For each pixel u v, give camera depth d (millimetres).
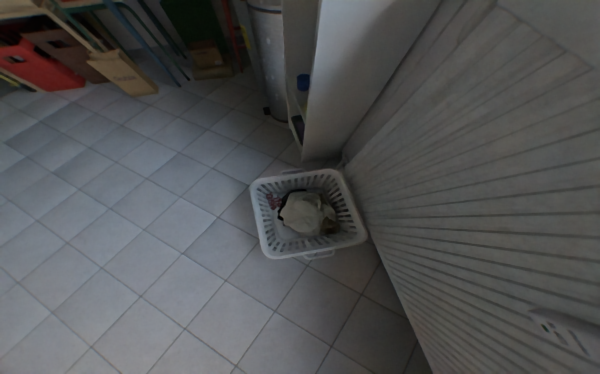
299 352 602
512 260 205
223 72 1141
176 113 1061
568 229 157
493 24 163
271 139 964
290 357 598
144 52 1259
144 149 961
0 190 886
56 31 879
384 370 578
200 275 706
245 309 656
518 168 177
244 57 1259
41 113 1094
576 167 141
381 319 632
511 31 156
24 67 998
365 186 516
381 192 446
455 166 238
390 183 391
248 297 671
